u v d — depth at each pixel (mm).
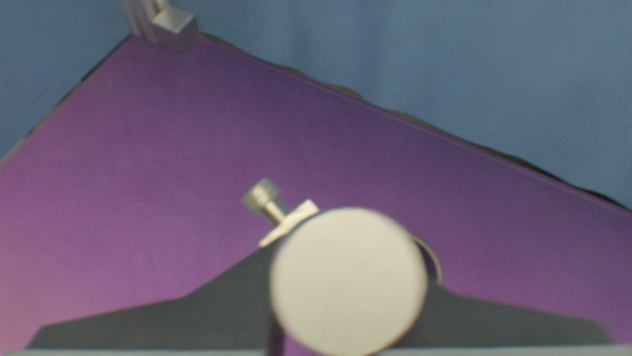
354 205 502
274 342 86
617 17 362
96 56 598
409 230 487
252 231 487
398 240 74
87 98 576
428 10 438
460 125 529
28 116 544
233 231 488
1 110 509
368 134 547
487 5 403
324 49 542
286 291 72
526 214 495
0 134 519
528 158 525
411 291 73
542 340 76
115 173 523
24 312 446
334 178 518
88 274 465
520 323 80
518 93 461
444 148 537
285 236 86
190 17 594
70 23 544
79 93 580
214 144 541
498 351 71
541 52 414
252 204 168
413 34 467
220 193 510
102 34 591
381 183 515
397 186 513
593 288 455
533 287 456
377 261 73
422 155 533
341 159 531
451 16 430
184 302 89
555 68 421
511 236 483
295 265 72
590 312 444
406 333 78
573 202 502
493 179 517
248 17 559
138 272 466
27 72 520
